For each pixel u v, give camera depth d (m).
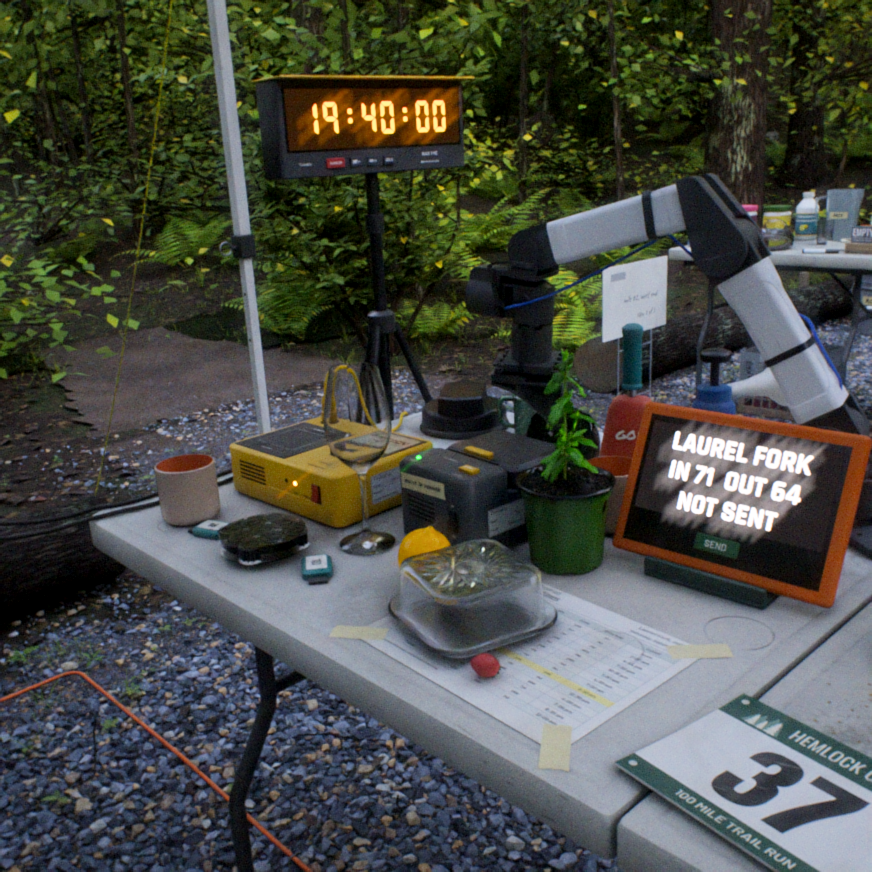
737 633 0.899
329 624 0.961
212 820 1.770
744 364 4.081
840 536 0.914
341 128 2.362
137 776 1.904
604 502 1.027
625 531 1.069
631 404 1.351
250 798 1.831
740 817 0.649
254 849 1.684
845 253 3.565
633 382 1.346
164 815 1.788
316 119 2.310
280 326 6.370
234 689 2.204
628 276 3.794
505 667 0.861
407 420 1.675
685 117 15.163
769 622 0.916
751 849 0.616
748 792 0.676
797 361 1.082
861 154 13.027
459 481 1.057
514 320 1.262
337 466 1.217
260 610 0.999
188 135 9.531
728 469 1.000
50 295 5.670
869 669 0.827
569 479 1.052
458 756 0.781
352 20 5.436
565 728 0.765
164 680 2.258
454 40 5.185
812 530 0.932
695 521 1.015
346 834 1.706
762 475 0.974
